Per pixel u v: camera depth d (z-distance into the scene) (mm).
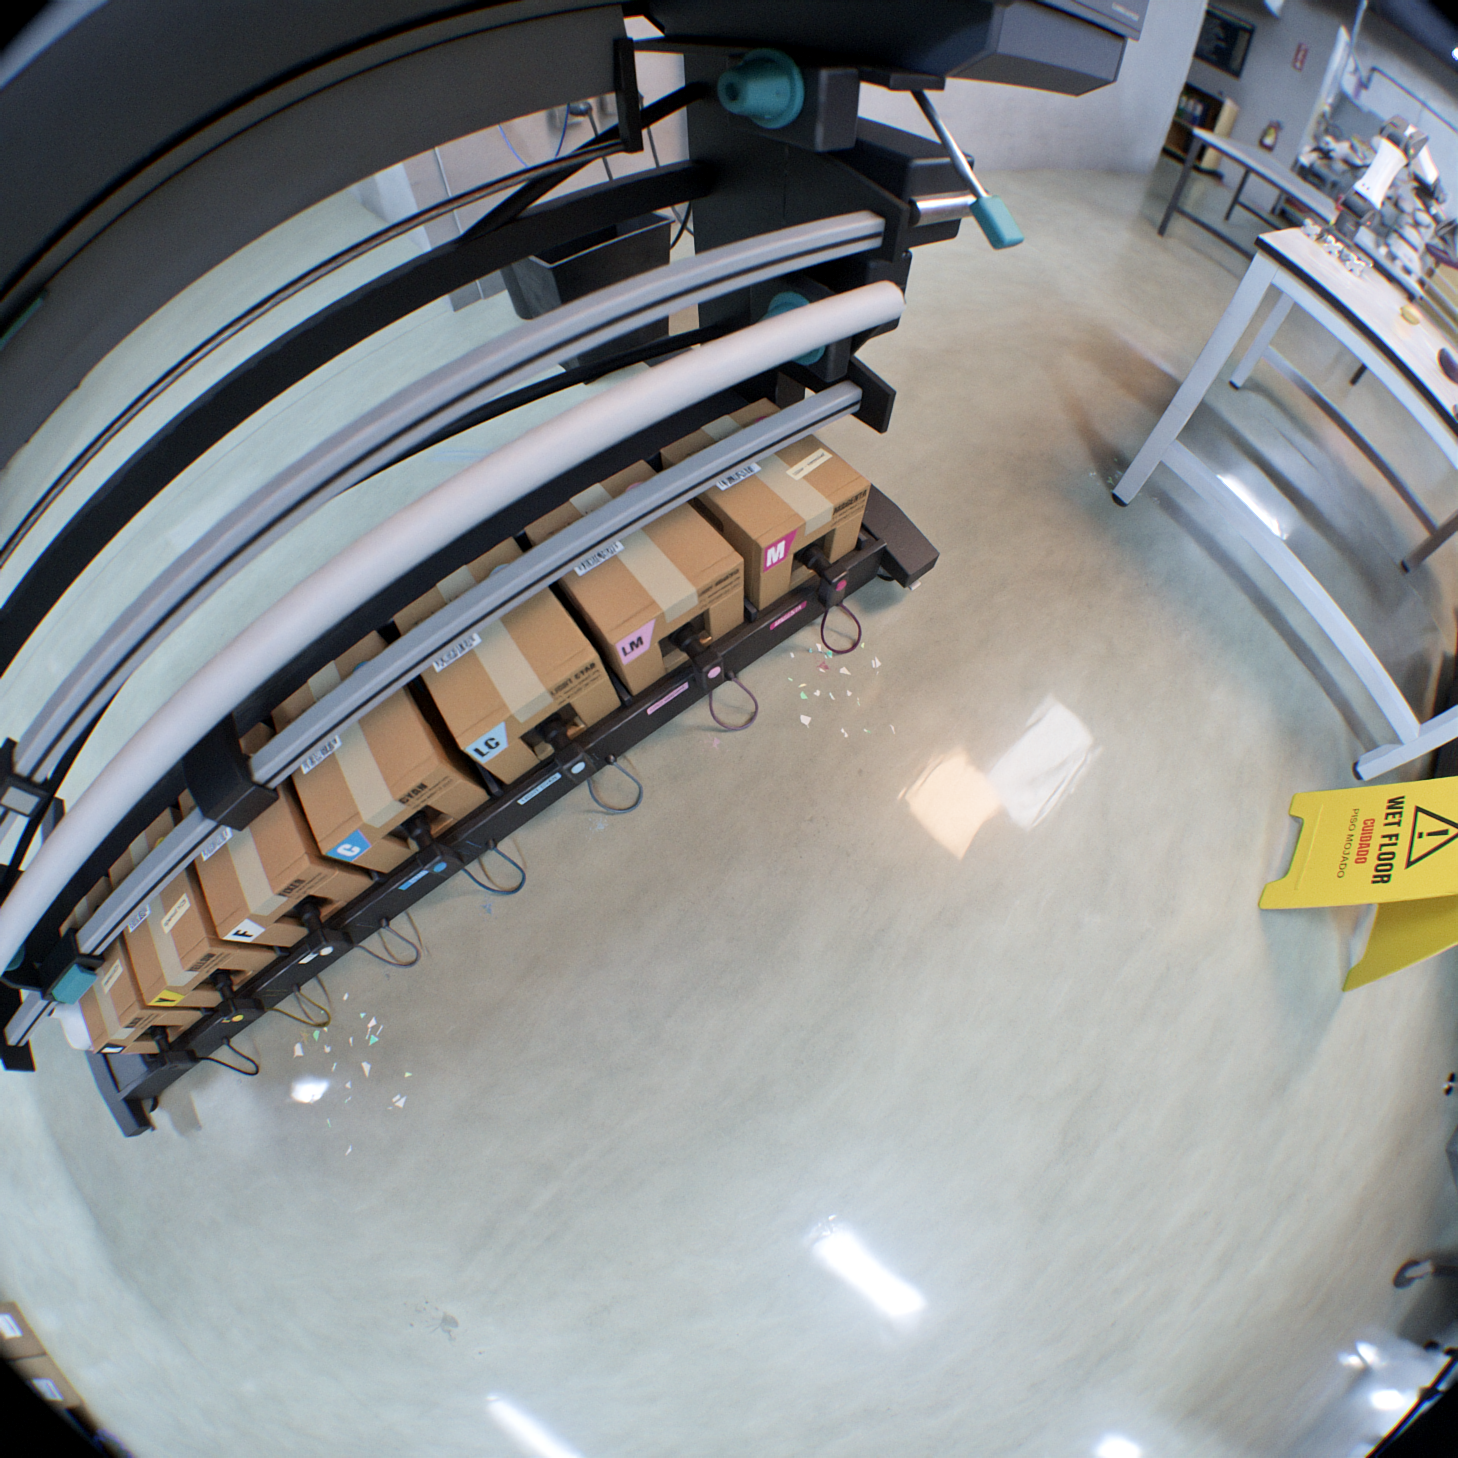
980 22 280
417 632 612
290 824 620
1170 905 840
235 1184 614
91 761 937
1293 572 859
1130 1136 689
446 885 871
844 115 420
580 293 1066
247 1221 583
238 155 251
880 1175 700
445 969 819
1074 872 871
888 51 374
